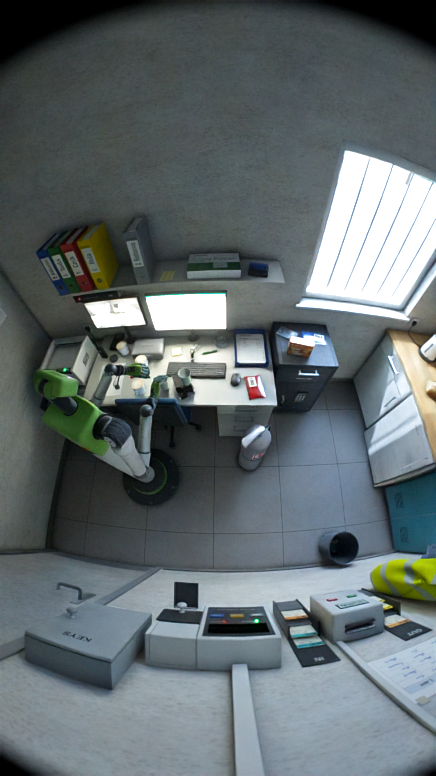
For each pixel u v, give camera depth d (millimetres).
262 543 1819
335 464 2138
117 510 1916
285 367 1640
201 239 1206
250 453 1672
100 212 988
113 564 1605
